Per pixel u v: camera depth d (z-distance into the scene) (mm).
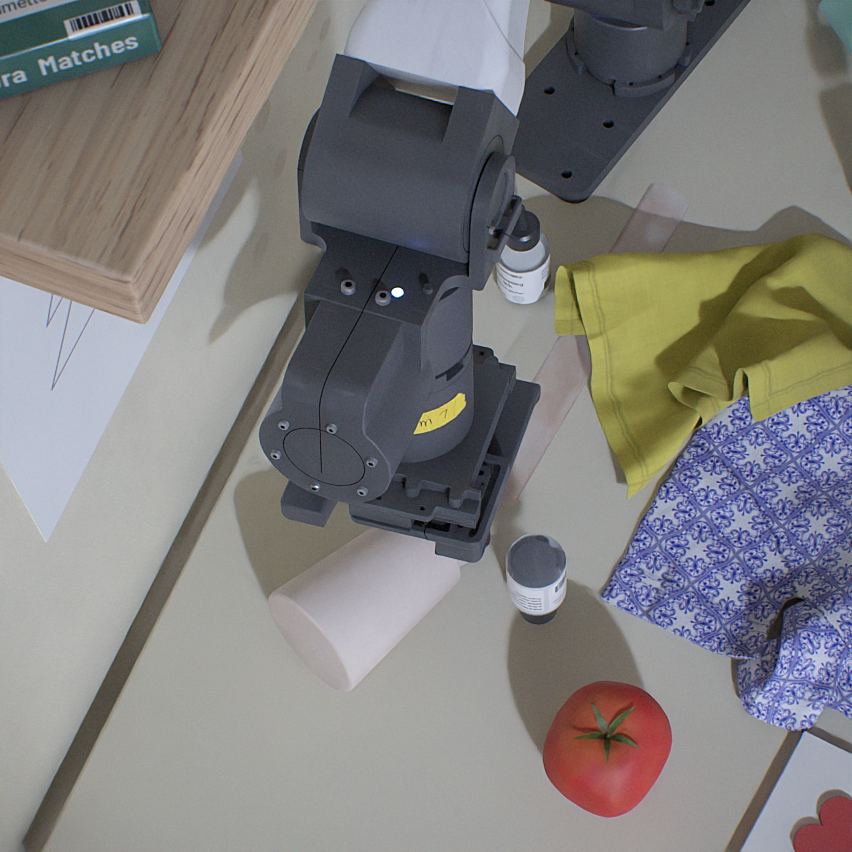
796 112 1382
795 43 1403
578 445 1298
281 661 1254
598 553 1269
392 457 990
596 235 1355
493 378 1125
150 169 566
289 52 602
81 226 561
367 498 1010
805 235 1334
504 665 1245
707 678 1235
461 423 1094
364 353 977
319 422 981
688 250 1347
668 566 1261
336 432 982
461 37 961
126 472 1201
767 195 1359
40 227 561
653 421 1293
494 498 1104
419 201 964
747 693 1217
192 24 584
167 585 1319
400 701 1240
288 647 1257
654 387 1308
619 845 1199
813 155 1369
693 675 1236
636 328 1309
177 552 1316
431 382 1016
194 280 1201
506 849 1202
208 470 1320
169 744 1238
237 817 1218
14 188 566
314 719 1239
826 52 1399
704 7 1405
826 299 1319
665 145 1378
